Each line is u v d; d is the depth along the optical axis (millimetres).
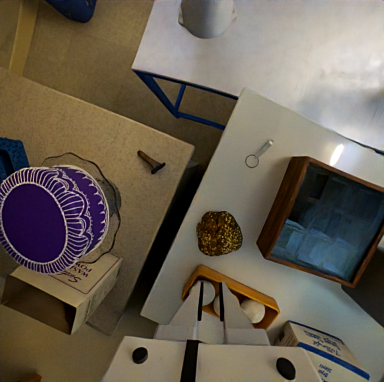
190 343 74
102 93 1470
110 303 635
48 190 317
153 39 590
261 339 83
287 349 70
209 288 467
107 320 582
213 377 61
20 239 339
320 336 479
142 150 558
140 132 553
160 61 597
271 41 552
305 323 506
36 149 597
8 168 612
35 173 319
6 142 541
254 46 560
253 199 482
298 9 532
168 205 571
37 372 420
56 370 432
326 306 493
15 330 469
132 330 608
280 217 405
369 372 502
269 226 446
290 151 458
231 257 505
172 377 61
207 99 1395
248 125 463
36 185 321
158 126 1455
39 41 1475
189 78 594
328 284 485
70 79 1485
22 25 1399
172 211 858
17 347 443
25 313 394
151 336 615
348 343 499
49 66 1491
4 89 585
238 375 61
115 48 1416
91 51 1439
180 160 550
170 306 542
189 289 482
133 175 569
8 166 611
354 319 489
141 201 576
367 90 537
